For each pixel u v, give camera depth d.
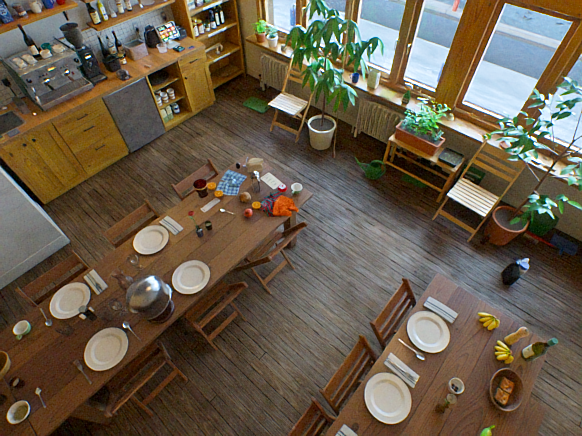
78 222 3.700
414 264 3.353
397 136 3.705
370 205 3.815
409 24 3.332
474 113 3.501
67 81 3.537
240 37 4.978
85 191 3.979
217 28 4.646
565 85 2.360
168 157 4.322
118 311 2.284
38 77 3.154
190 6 4.196
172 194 3.938
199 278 2.420
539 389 2.651
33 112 3.408
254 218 2.758
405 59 3.640
